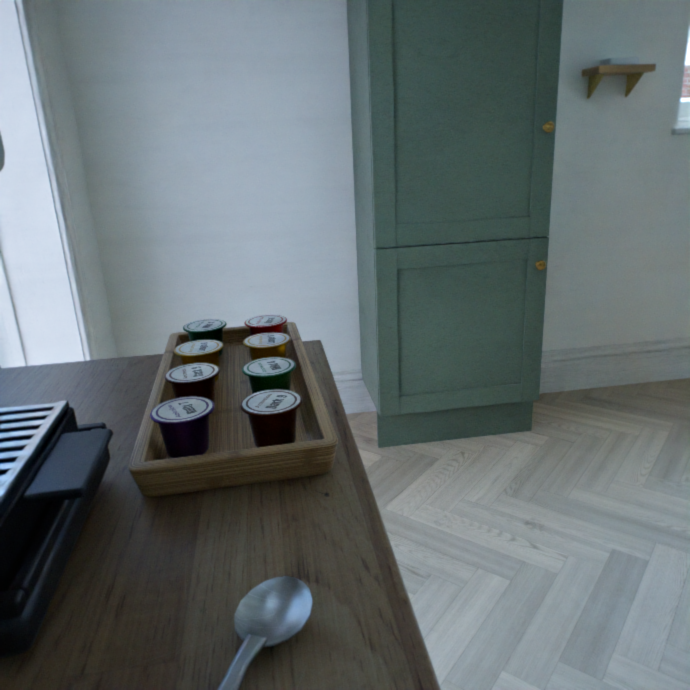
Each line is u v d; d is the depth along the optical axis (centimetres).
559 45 184.3
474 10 178.5
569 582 153.2
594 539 168.7
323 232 230.0
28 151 170.8
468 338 211.0
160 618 24.7
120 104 206.3
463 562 162.1
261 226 225.9
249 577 26.8
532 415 243.8
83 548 29.3
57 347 188.9
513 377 218.4
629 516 177.9
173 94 207.8
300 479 34.4
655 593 148.3
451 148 189.9
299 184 223.2
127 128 209.0
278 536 29.5
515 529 174.6
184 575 27.1
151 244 222.1
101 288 219.0
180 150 213.6
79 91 203.3
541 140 192.5
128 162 212.4
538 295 209.0
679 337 267.4
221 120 212.6
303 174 222.3
